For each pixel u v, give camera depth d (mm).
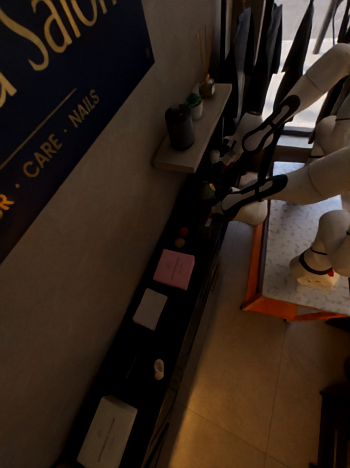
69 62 394
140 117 703
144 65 599
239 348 1595
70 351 683
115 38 479
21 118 344
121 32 490
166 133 909
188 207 1227
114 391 784
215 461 1330
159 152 861
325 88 681
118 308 922
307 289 947
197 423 1433
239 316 1700
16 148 349
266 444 1323
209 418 1434
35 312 513
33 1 317
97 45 440
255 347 1579
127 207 775
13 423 540
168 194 1115
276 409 1392
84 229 595
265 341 1585
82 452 724
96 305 754
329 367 1444
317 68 659
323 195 502
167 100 842
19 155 356
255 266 1653
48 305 546
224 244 2024
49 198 430
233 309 1733
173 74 832
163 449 1403
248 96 1123
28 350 524
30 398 573
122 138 645
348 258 625
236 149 985
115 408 767
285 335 1580
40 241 474
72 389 753
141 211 884
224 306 1757
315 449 1274
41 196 412
